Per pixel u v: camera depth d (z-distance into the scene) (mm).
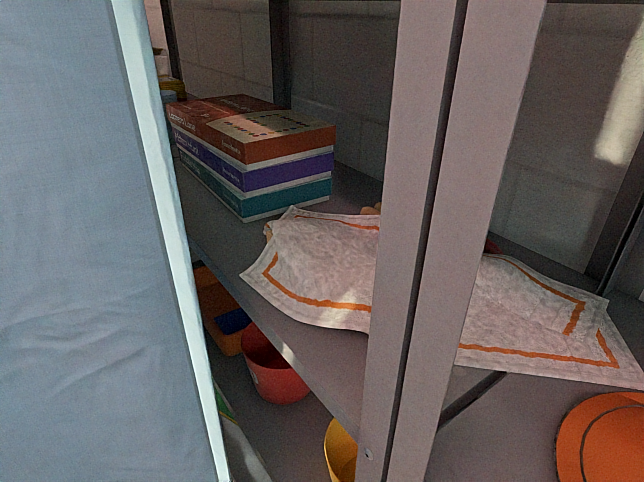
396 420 335
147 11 1789
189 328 497
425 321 256
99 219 297
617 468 339
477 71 178
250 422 808
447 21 183
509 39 163
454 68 194
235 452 1147
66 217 285
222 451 614
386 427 335
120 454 424
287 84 1110
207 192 849
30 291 301
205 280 1177
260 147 675
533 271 568
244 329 937
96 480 424
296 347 471
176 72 1778
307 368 445
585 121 565
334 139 769
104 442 406
